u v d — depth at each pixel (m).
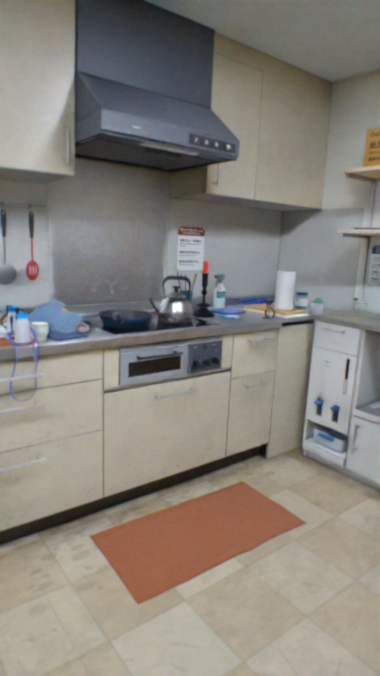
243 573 1.708
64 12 1.762
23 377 1.619
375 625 1.479
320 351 2.520
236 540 1.895
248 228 3.063
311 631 1.449
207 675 1.283
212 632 1.433
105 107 1.706
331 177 2.887
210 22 2.119
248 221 3.050
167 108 1.991
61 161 1.873
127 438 2.006
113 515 2.044
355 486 2.382
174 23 2.047
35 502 1.789
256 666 1.317
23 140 1.766
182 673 1.286
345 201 2.823
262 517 2.068
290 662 1.334
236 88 2.352
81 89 1.811
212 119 2.159
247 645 1.389
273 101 2.527
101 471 1.954
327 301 2.997
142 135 1.811
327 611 1.535
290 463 2.617
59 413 1.780
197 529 1.961
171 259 2.725
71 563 1.721
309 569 1.741
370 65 2.517
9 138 1.733
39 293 2.272
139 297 2.637
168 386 2.093
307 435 2.695
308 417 2.630
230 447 2.436
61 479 1.841
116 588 1.605
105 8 1.843
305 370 2.718
